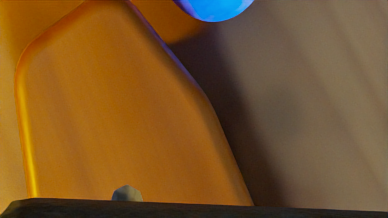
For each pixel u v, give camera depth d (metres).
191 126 0.260
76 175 0.261
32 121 0.263
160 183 0.260
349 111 0.303
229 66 0.305
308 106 0.303
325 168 0.302
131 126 0.261
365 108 0.302
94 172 0.261
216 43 0.306
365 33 0.304
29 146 0.263
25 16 0.309
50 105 0.263
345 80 0.303
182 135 0.260
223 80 0.305
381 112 0.302
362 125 0.302
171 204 0.060
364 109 0.302
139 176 0.260
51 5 0.309
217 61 0.306
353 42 0.304
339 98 0.303
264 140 0.303
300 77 0.304
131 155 0.261
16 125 0.307
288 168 0.302
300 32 0.305
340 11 0.305
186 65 0.306
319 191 0.301
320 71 0.304
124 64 0.262
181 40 0.307
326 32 0.305
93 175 0.261
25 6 0.310
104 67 0.263
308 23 0.305
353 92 0.303
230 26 0.306
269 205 0.302
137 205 0.059
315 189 0.302
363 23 0.304
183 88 0.262
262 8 0.306
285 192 0.302
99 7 0.264
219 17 0.285
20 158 0.306
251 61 0.305
